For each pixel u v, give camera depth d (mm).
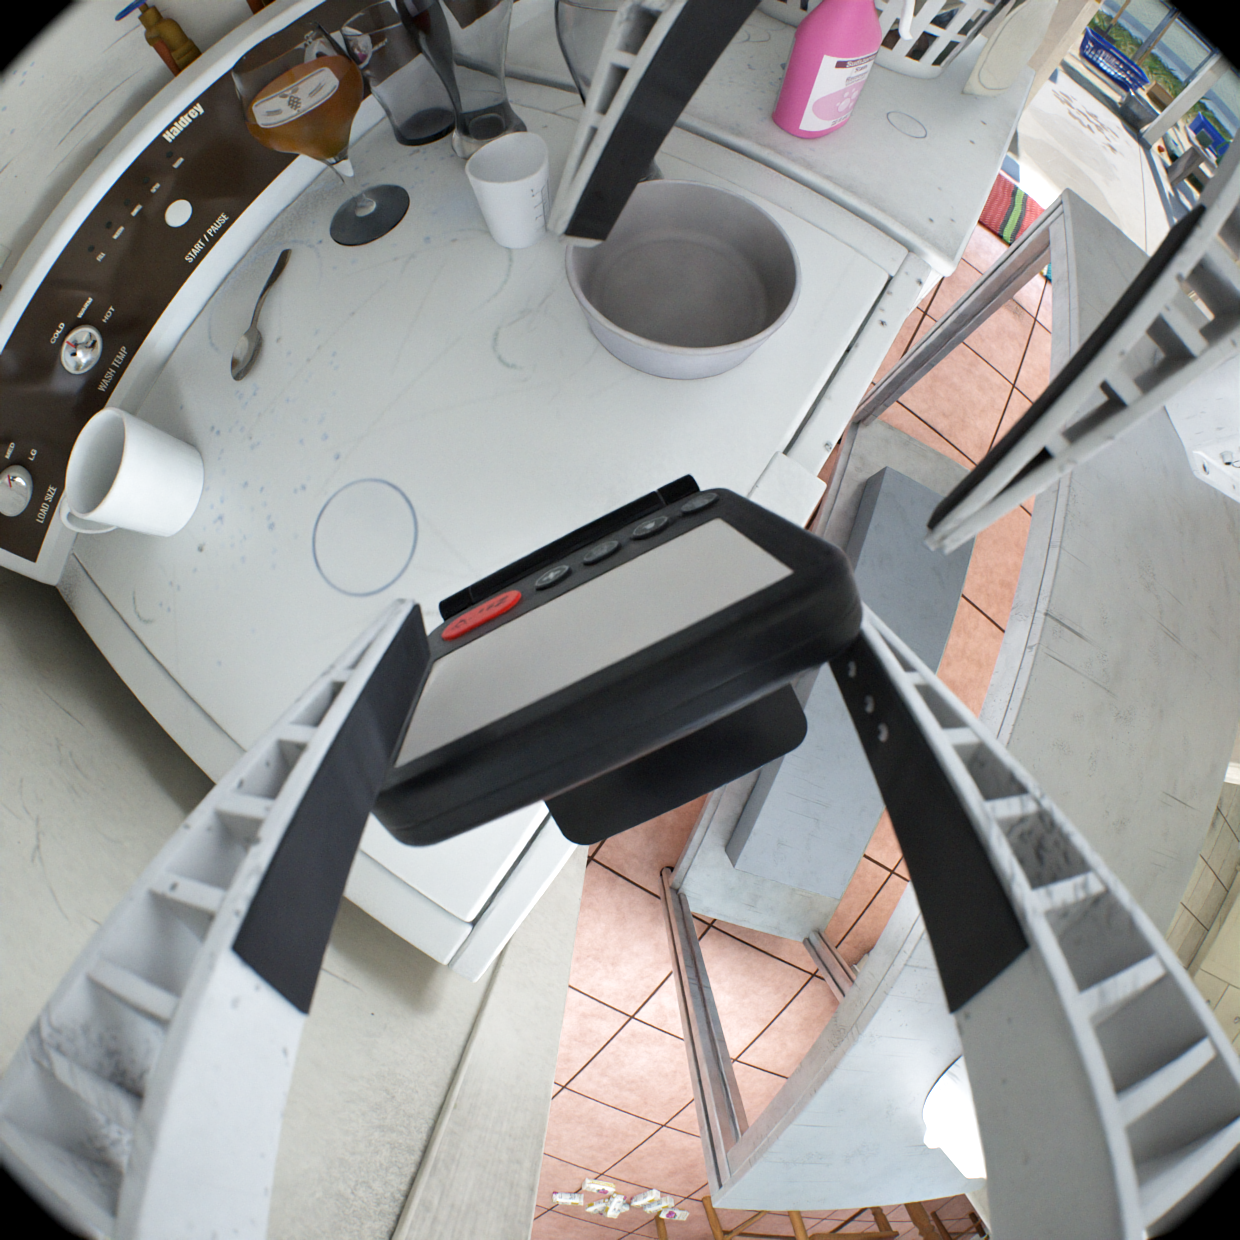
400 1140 225
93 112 194
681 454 361
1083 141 1383
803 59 285
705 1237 1177
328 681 76
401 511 359
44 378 267
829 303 366
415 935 352
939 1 237
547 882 355
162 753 416
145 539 358
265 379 363
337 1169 176
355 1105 234
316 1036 271
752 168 379
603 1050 1226
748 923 1108
